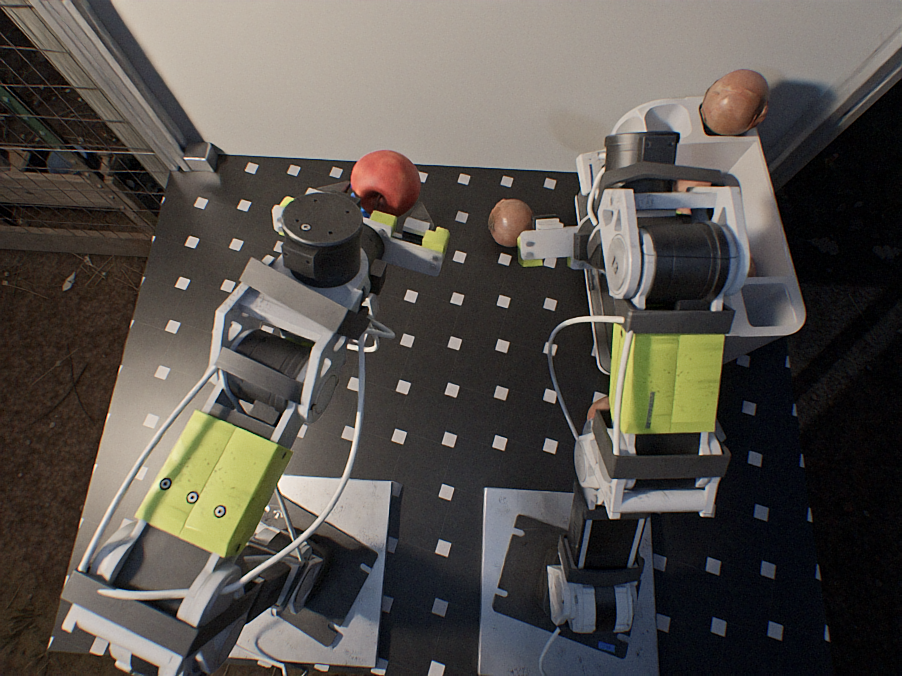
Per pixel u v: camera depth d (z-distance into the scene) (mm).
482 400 781
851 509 1585
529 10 610
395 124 812
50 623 1499
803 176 1942
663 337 355
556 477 747
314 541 698
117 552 319
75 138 2003
